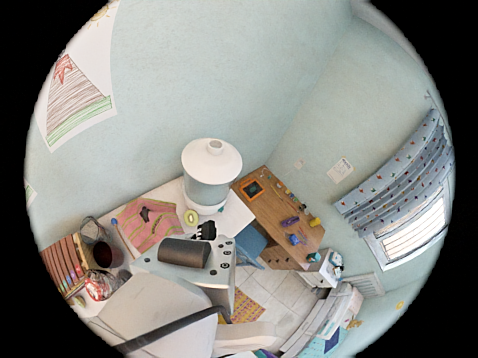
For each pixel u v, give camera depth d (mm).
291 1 118
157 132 298
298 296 1064
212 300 66
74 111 80
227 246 126
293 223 992
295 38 283
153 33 101
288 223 965
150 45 120
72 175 134
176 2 62
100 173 218
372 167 625
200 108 343
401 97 252
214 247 123
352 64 428
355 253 881
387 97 351
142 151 300
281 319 826
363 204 677
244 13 146
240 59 279
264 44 265
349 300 601
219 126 468
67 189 127
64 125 69
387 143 478
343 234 969
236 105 436
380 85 352
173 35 130
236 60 275
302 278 1245
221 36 188
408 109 239
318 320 652
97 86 98
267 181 1254
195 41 170
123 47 83
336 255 970
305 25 229
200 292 63
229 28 176
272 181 1276
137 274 51
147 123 255
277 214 1054
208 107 360
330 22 217
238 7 125
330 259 976
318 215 1146
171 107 274
